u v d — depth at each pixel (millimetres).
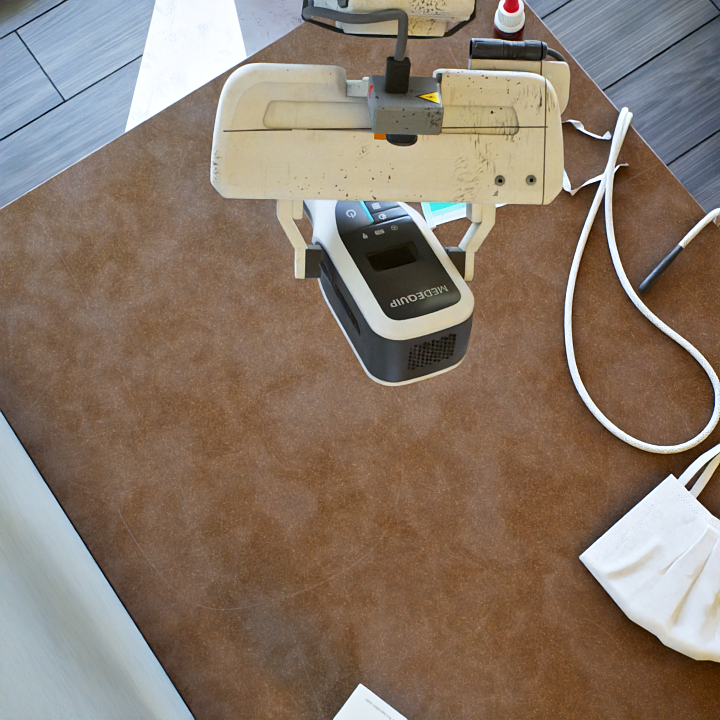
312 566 950
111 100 2045
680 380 985
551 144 767
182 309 1013
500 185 768
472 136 761
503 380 988
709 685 917
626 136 1047
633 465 966
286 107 748
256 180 753
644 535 936
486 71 756
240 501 966
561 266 1015
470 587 942
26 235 1035
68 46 2077
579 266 1015
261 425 983
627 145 1045
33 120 2040
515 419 979
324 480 969
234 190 753
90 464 977
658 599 922
